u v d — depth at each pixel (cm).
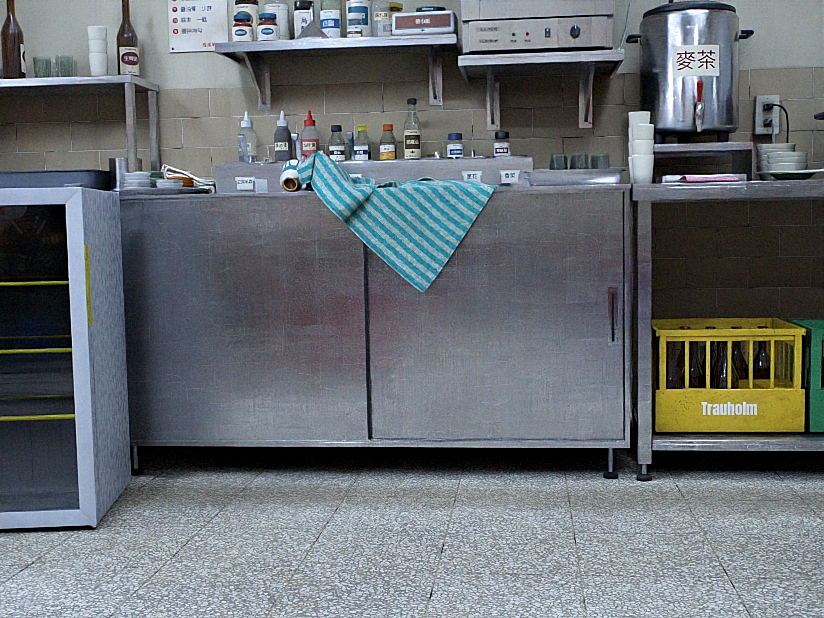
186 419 311.3
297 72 358.1
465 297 301.1
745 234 346.6
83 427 258.1
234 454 345.2
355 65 355.8
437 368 303.7
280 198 302.2
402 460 331.7
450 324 302.2
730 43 312.9
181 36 360.8
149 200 306.4
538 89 349.8
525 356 300.6
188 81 362.5
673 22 311.2
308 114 349.3
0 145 371.7
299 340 305.6
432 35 325.5
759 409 301.3
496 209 298.0
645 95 321.5
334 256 302.3
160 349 310.3
